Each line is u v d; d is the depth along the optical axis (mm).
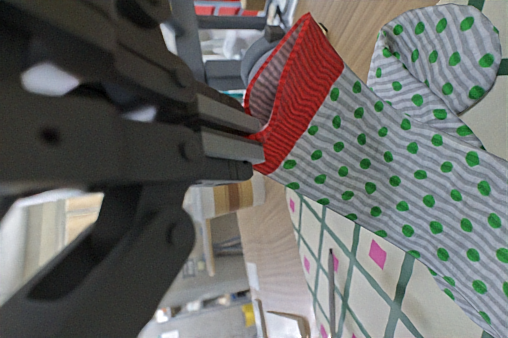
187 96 67
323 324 301
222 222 2475
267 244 505
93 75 51
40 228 2183
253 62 228
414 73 143
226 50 2933
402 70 135
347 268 239
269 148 116
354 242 223
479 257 114
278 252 441
